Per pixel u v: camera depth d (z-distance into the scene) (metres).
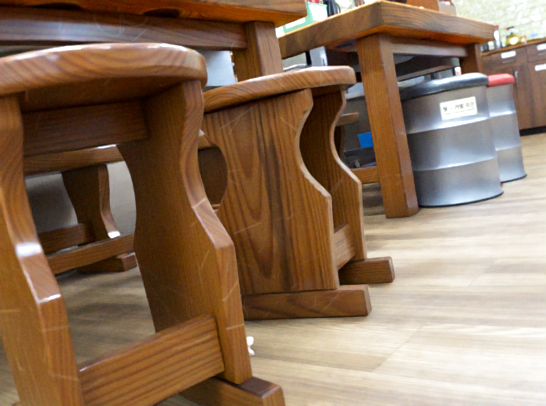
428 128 1.918
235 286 0.635
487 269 1.081
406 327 0.856
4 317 0.630
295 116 0.939
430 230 1.571
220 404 0.676
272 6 1.282
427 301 0.960
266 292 1.023
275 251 1.000
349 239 1.118
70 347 0.518
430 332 0.817
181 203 0.657
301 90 0.928
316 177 1.152
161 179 0.684
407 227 1.683
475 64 2.557
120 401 0.573
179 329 0.619
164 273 0.733
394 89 1.861
